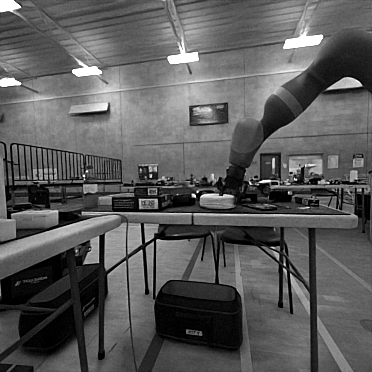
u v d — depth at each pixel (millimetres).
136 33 8312
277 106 694
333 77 654
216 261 1376
